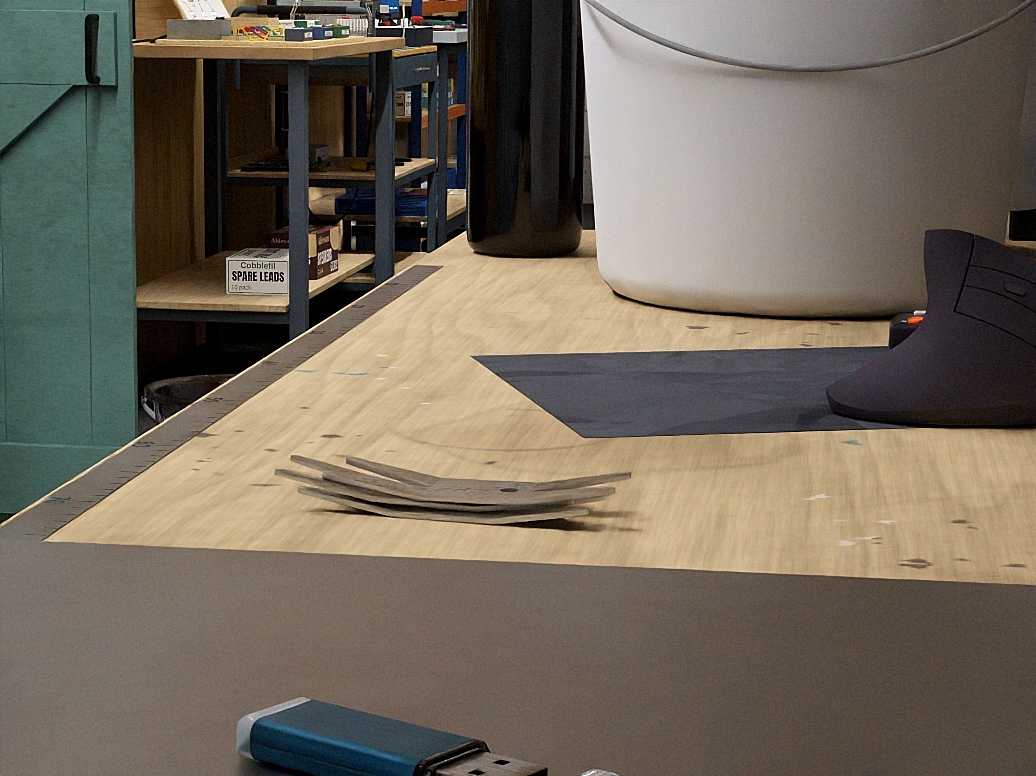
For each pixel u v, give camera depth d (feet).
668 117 4.144
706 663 1.446
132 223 13.060
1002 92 4.189
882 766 1.259
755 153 4.077
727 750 1.282
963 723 1.335
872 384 3.178
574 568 1.677
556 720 1.331
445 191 25.615
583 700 1.368
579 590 1.617
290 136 18.724
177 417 3.143
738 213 4.112
